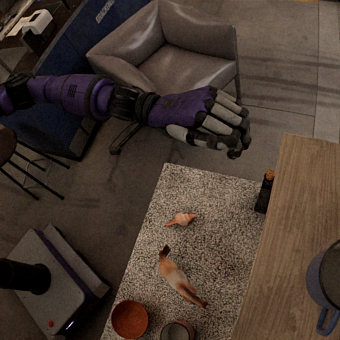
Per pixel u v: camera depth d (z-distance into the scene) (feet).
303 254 1.103
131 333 2.515
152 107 2.265
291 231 1.159
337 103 6.099
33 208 7.259
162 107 2.182
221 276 2.607
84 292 5.013
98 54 5.527
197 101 1.962
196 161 6.508
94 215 6.651
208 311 2.498
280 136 6.182
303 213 1.174
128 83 4.877
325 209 1.151
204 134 1.922
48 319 4.912
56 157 7.767
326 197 1.170
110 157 7.226
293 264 1.099
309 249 1.104
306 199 1.195
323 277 1.027
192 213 2.956
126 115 2.402
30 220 7.125
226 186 2.975
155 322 2.580
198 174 3.122
